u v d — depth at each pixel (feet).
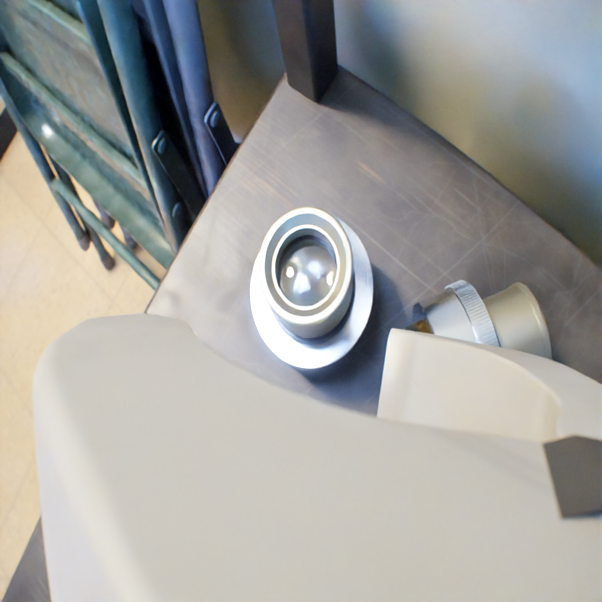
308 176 0.862
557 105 0.743
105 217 2.969
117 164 1.580
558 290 0.764
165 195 1.298
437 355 0.315
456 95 0.931
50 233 3.584
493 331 0.577
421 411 0.330
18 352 3.419
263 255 0.639
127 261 2.252
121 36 0.881
